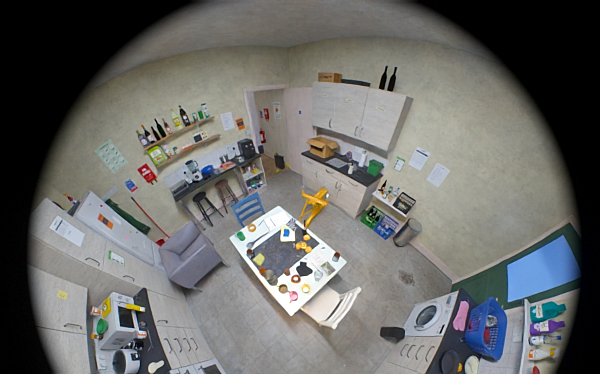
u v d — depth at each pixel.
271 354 1.626
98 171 0.850
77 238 0.492
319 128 2.304
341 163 2.197
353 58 1.024
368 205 2.720
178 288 1.826
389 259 2.304
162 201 1.912
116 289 0.846
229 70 1.188
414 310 1.797
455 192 1.357
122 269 0.927
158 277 1.492
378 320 1.824
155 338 0.879
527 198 0.625
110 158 0.902
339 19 0.471
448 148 1.114
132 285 0.988
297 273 1.393
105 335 0.599
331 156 2.333
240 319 1.836
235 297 1.989
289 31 0.736
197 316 1.817
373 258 2.314
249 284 2.094
